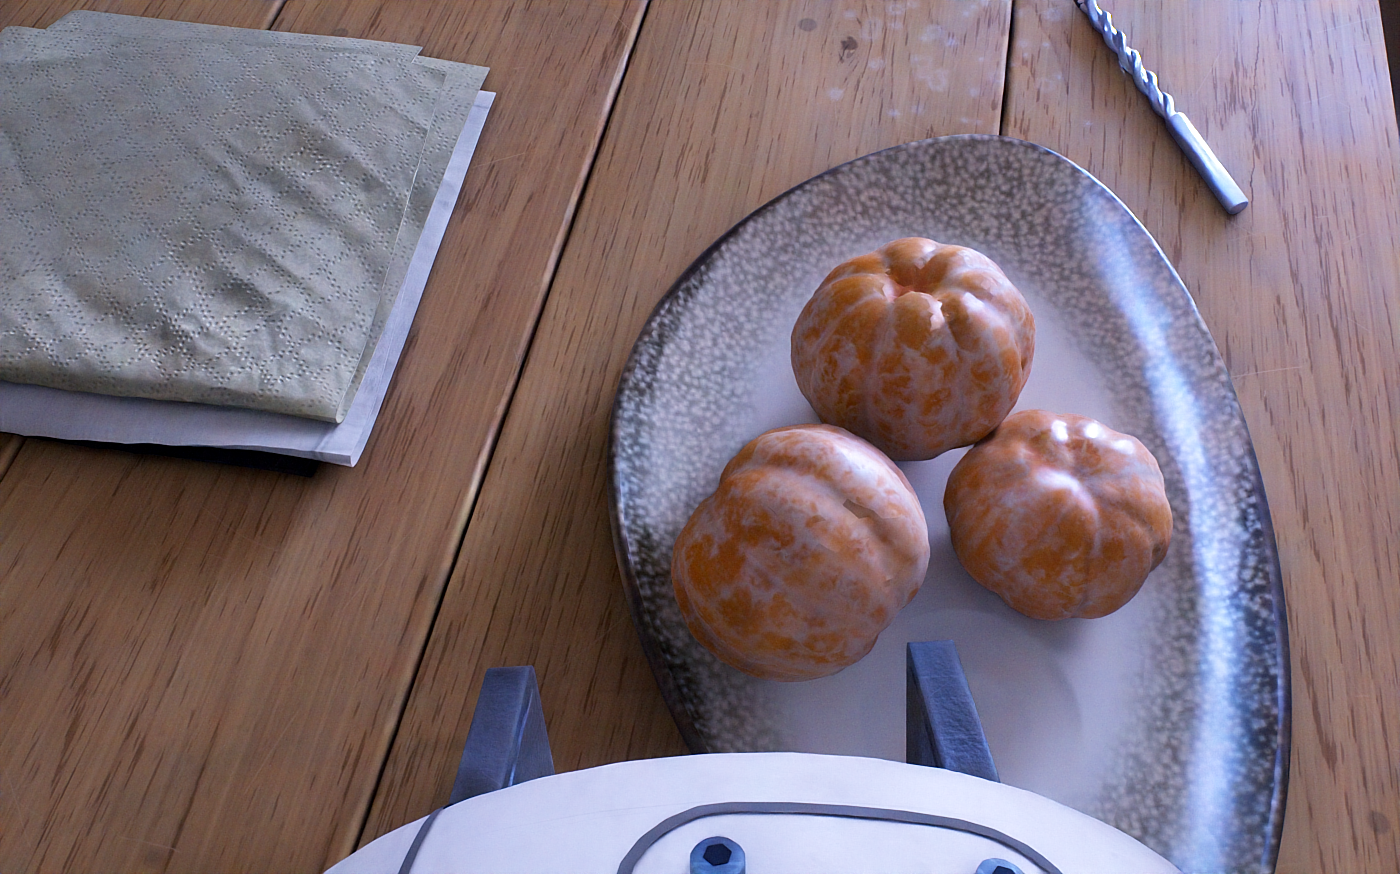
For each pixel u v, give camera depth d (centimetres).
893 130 39.9
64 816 27.9
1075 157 39.3
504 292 36.3
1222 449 31.3
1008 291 28.5
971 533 28.0
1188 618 29.6
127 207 36.4
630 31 42.6
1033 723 28.5
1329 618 30.6
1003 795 6.5
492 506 32.3
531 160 39.2
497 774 8.4
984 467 28.3
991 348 27.5
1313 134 39.8
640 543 29.8
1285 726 27.0
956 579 30.4
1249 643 28.5
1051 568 26.9
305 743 28.9
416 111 39.2
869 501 24.7
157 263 35.2
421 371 34.7
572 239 37.4
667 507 31.0
